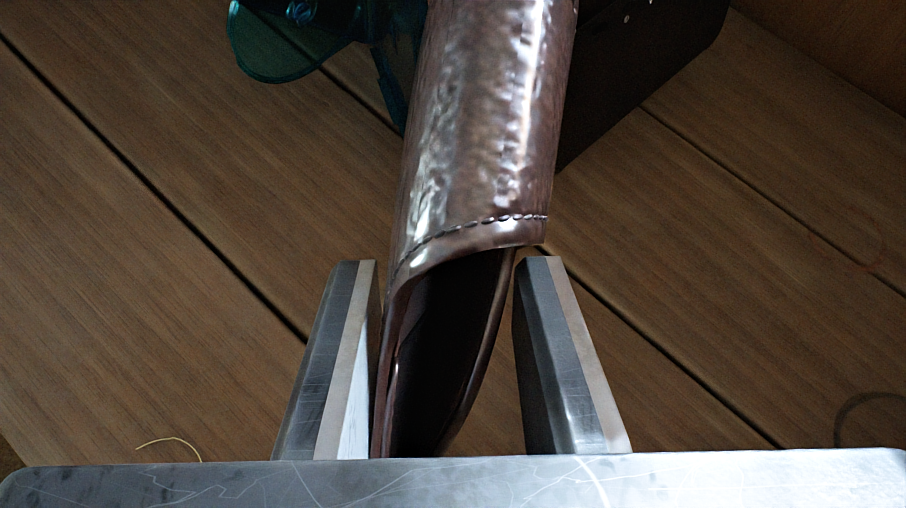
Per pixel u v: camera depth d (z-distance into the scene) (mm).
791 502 57
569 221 364
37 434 289
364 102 394
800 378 332
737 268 359
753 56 436
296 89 391
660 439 312
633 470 60
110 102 375
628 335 335
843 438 320
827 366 336
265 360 313
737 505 57
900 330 350
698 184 383
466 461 62
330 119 383
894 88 419
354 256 343
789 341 341
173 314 320
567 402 84
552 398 86
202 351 313
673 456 62
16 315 313
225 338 316
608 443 77
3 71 378
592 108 358
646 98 405
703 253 361
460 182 94
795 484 59
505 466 61
